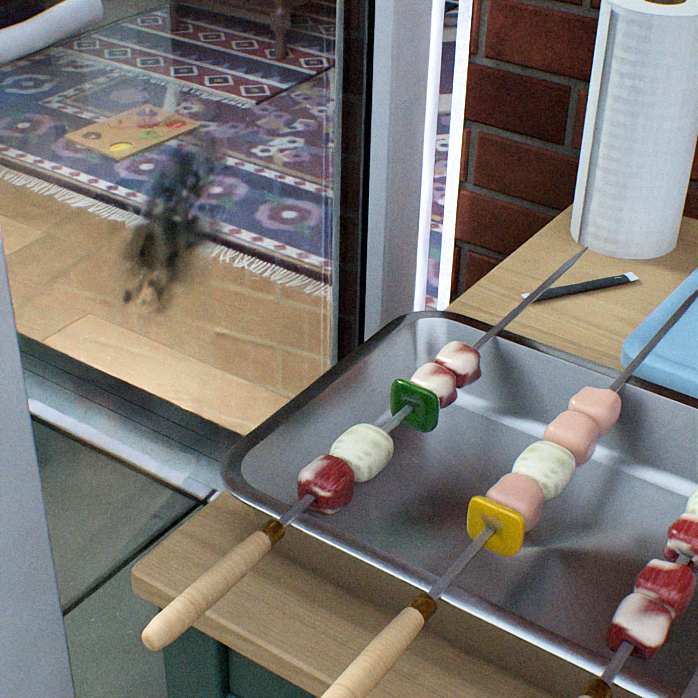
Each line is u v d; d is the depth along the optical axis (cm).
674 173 102.8
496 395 85.8
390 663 58.3
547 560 73.4
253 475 73.3
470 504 67.4
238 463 71.6
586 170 105.2
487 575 72.2
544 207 129.7
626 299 100.8
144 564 72.7
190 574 72.0
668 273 104.8
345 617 69.3
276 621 68.9
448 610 65.1
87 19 67.6
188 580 71.6
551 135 124.4
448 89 344.0
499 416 85.7
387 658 58.1
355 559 67.6
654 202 103.8
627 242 106.1
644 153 101.2
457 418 85.7
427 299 243.1
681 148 101.7
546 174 127.0
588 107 103.7
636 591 62.4
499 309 99.0
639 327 94.0
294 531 69.8
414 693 64.6
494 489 68.0
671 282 103.4
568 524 76.3
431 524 76.0
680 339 93.4
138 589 72.4
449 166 141.2
